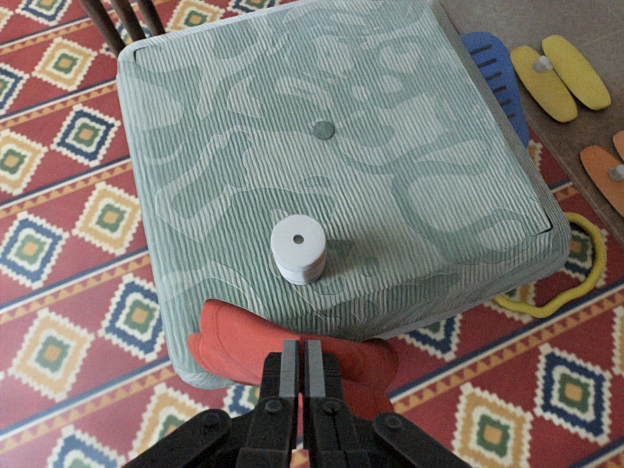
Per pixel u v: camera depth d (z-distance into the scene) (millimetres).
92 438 621
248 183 365
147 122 393
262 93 399
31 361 662
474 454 607
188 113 392
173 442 111
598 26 898
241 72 407
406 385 641
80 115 828
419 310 349
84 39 898
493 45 722
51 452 615
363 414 186
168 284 344
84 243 731
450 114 389
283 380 139
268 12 446
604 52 873
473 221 351
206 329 205
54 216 751
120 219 747
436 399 634
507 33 895
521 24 903
